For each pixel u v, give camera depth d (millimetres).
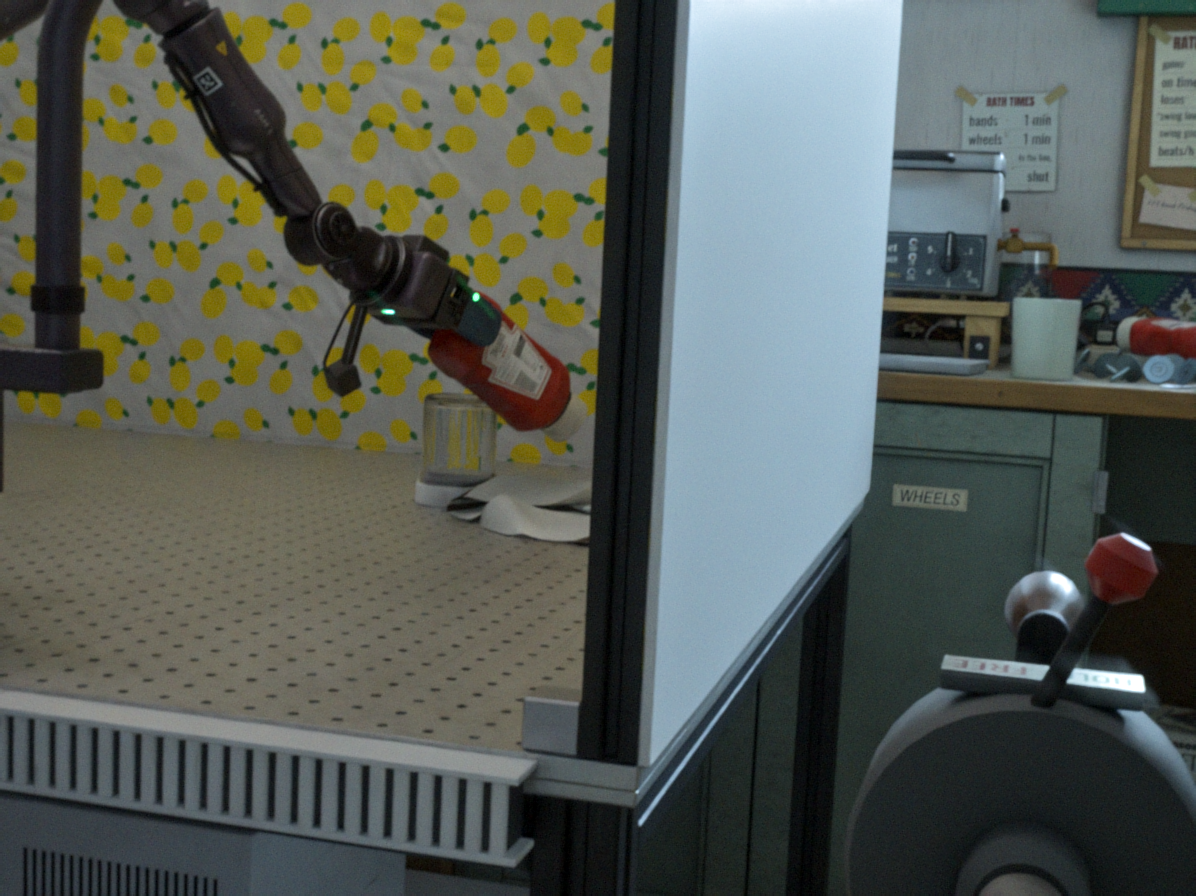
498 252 1903
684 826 2061
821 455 1331
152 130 2011
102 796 801
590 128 1858
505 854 747
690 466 793
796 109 1048
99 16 2015
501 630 1025
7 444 1857
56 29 894
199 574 1157
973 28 2418
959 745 394
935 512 1929
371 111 1929
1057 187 2405
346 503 1529
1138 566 374
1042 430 1874
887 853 402
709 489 848
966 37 2423
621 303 735
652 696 749
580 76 1855
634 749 754
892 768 399
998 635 1922
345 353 1397
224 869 1422
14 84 2057
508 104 1882
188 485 1598
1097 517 1883
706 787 2040
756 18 878
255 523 1390
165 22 1232
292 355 1989
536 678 908
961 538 1923
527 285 1898
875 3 1479
